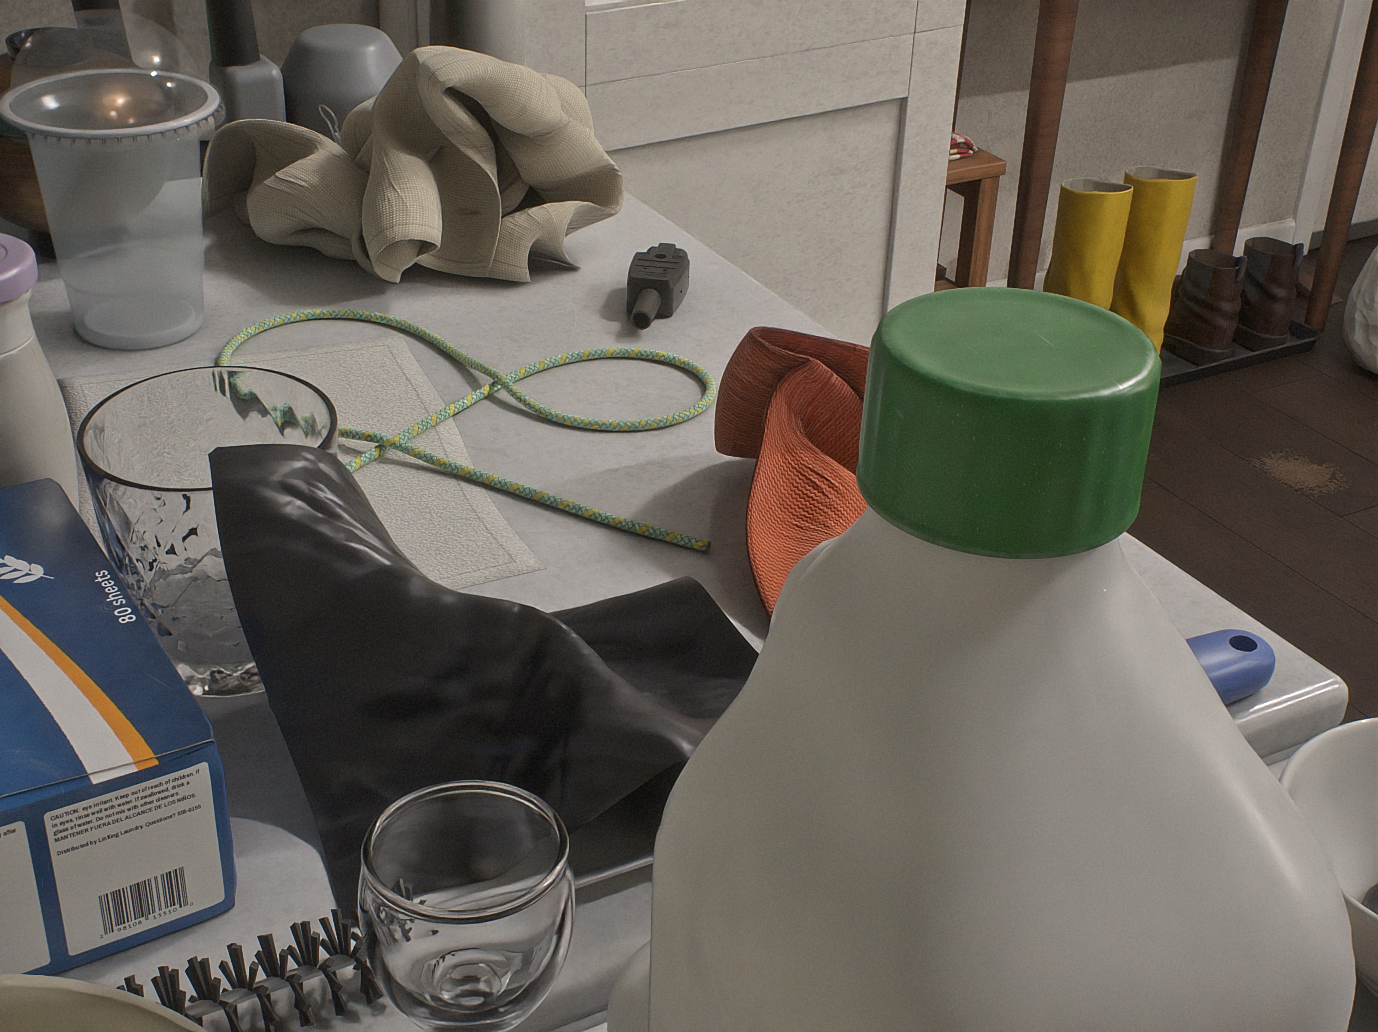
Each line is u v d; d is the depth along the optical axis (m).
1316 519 2.733
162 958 0.510
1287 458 2.901
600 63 1.498
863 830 0.253
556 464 0.768
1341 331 3.343
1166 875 0.251
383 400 0.812
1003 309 0.265
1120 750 0.255
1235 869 0.255
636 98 1.533
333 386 0.822
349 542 0.565
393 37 1.569
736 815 0.272
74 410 0.795
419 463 0.763
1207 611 0.684
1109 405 0.242
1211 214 3.492
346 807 0.557
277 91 1.222
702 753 0.284
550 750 0.540
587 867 0.548
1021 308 0.266
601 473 0.762
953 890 0.245
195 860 0.510
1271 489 2.810
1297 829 0.267
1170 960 0.248
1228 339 3.154
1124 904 0.248
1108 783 0.252
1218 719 0.266
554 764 0.535
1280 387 3.128
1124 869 0.249
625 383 0.837
